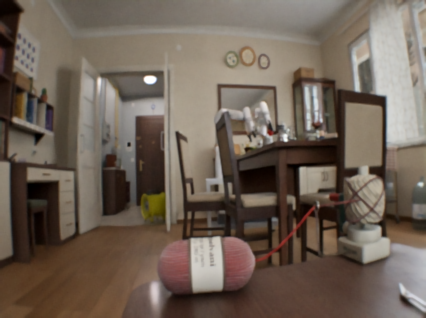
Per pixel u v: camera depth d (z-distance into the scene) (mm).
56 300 1297
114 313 1239
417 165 2560
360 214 425
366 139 1262
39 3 2646
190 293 359
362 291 312
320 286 353
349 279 359
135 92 7265
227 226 1927
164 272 348
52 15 3050
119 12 3601
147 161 7294
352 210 438
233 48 4409
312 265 446
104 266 1992
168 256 353
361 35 3515
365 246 407
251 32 4447
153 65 4131
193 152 4196
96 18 3636
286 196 1554
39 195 2548
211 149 4251
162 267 351
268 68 4508
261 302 328
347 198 452
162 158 7375
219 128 1849
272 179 2843
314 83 4213
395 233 2330
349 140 1235
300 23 4177
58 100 3439
